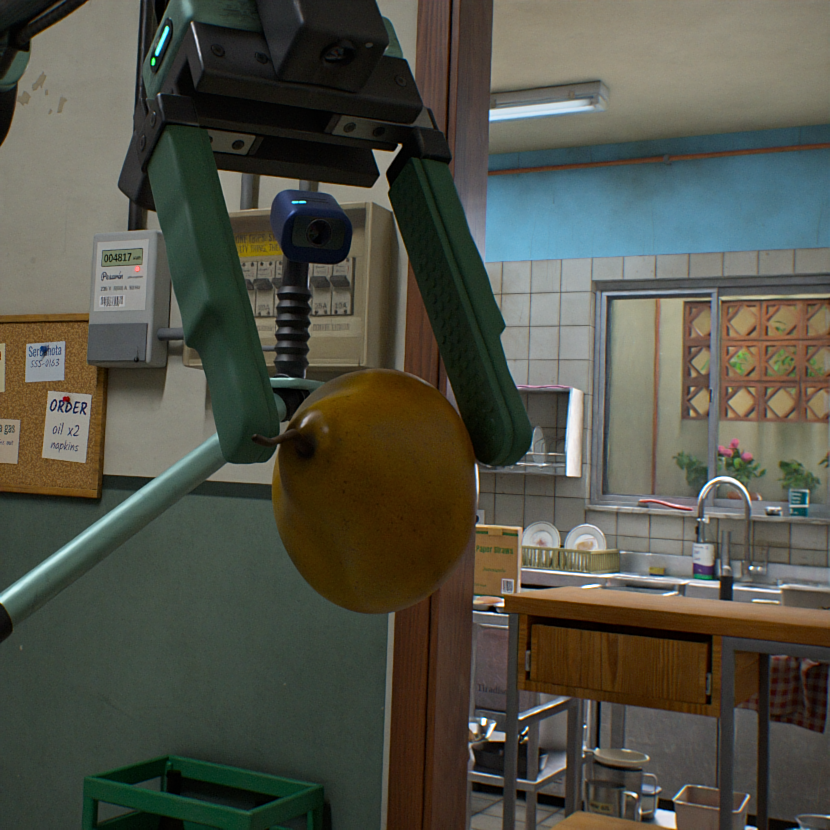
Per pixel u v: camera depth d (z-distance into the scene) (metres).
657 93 5.278
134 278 2.333
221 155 0.408
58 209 2.527
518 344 6.207
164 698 2.291
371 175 0.434
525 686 2.783
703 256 5.780
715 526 5.650
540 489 6.085
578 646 2.728
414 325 2.082
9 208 2.597
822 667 3.452
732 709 2.557
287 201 1.138
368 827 2.059
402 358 2.102
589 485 6.022
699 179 5.820
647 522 5.807
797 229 5.578
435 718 2.014
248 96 0.389
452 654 2.076
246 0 0.402
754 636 2.547
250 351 0.341
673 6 4.353
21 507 2.509
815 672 3.462
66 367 2.465
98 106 2.496
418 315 2.080
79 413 2.436
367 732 2.075
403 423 0.344
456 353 0.386
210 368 0.347
